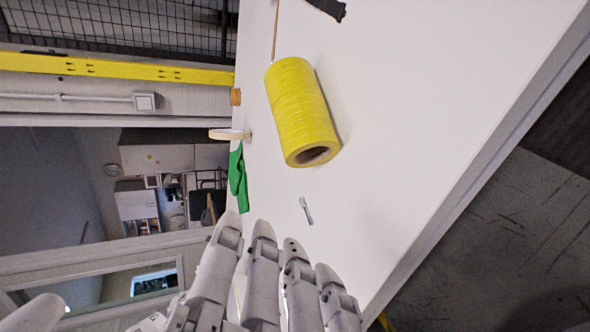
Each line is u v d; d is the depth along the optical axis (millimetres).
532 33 150
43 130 3233
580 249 674
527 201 771
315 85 338
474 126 183
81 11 2039
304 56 407
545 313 749
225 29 1022
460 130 193
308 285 108
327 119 319
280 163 534
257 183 700
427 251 301
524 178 774
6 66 843
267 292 93
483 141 179
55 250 1501
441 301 1056
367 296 306
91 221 4846
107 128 4411
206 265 91
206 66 1359
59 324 1784
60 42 863
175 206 5929
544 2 145
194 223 5699
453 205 224
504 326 850
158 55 989
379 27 259
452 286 1007
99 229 5280
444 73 201
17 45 1079
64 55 892
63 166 3831
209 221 2253
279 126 330
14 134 2715
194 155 4705
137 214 5297
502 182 827
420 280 1143
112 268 1629
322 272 133
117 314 1922
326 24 345
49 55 869
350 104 310
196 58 1043
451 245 1000
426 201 224
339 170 341
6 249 2458
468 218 933
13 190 2630
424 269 1120
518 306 810
